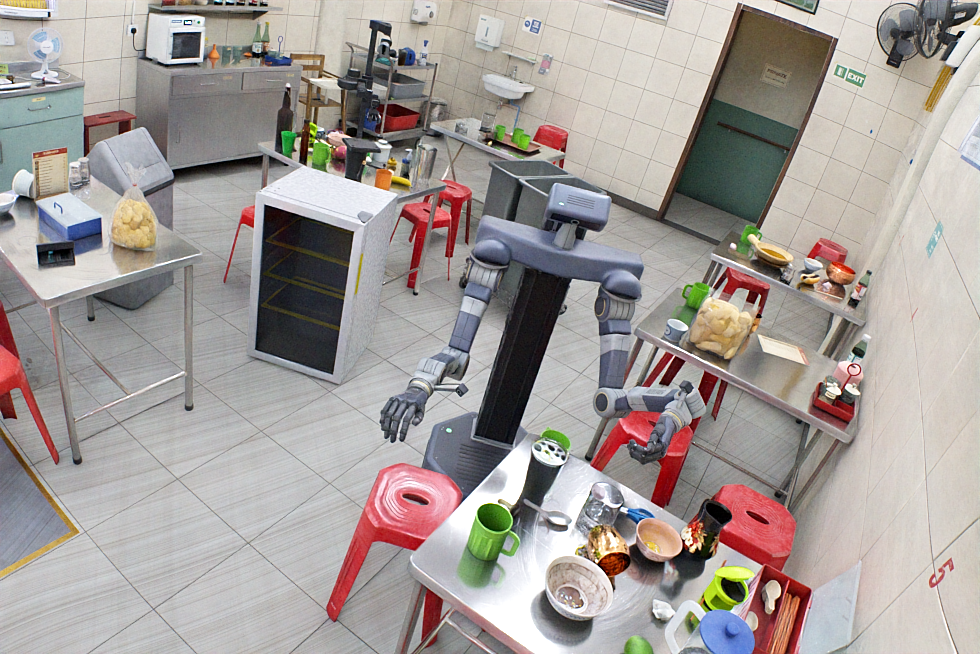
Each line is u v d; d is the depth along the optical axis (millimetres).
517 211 3548
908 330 2143
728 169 7032
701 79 5638
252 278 2744
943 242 2132
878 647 1056
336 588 1907
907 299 2396
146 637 1697
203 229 3968
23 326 2740
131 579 1853
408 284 3907
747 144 6834
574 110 6399
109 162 2688
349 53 5857
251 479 2342
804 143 5322
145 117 4264
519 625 1242
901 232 3284
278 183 2678
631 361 2587
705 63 5573
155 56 4079
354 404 2841
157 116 4176
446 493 1906
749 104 6689
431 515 1822
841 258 5102
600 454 2512
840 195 5283
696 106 5740
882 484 1580
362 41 5924
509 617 1254
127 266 2044
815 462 2699
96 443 2292
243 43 4837
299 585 2010
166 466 2294
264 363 2951
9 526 1854
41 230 2108
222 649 1745
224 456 2407
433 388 1533
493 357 3441
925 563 1058
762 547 1852
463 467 2300
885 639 1048
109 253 2087
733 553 1539
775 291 5328
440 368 1571
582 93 6297
